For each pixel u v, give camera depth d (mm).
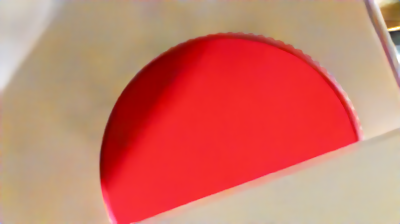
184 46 106
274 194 73
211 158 105
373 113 122
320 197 69
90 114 127
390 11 573
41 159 128
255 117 105
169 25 126
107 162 107
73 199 127
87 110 127
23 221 127
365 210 63
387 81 122
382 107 122
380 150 73
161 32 126
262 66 105
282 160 104
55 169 127
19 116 128
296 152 104
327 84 104
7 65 129
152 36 127
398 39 471
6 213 128
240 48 105
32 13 129
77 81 128
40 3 129
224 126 105
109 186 107
